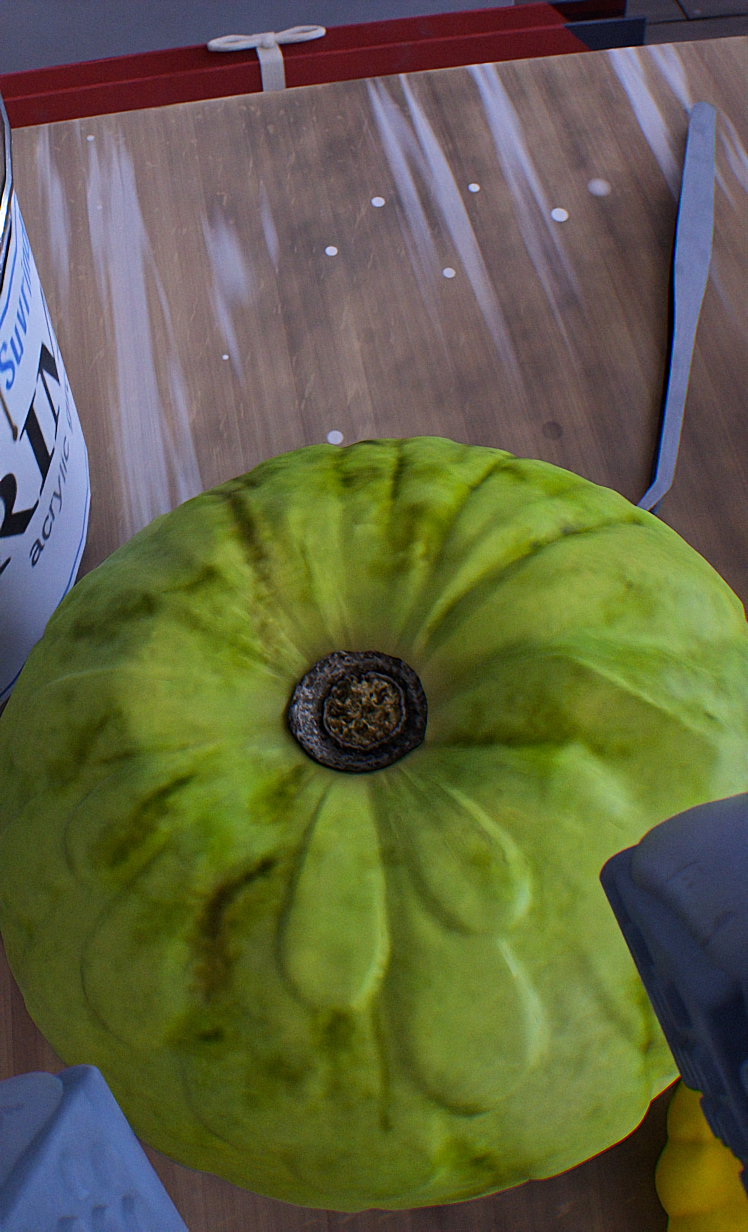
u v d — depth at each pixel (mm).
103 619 148
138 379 248
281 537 145
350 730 132
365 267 257
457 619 132
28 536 190
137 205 275
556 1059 103
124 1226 63
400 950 109
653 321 239
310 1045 107
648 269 246
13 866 134
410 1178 104
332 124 282
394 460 153
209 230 268
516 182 265
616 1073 104
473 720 126
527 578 132
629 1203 147
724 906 52
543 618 129
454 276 252
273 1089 108
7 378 170
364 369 242
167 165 281
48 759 137
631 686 120
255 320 253
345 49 688
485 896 109
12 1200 56
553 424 229
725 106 270
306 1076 107
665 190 258
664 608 129
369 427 235
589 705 120
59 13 885
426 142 275
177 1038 114
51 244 272
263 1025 110
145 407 244
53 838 131
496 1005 104
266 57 662
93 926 123
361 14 894
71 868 127
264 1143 108
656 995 57
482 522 139
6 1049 176
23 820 135
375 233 262
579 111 275
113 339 255
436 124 278
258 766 128
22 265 176
